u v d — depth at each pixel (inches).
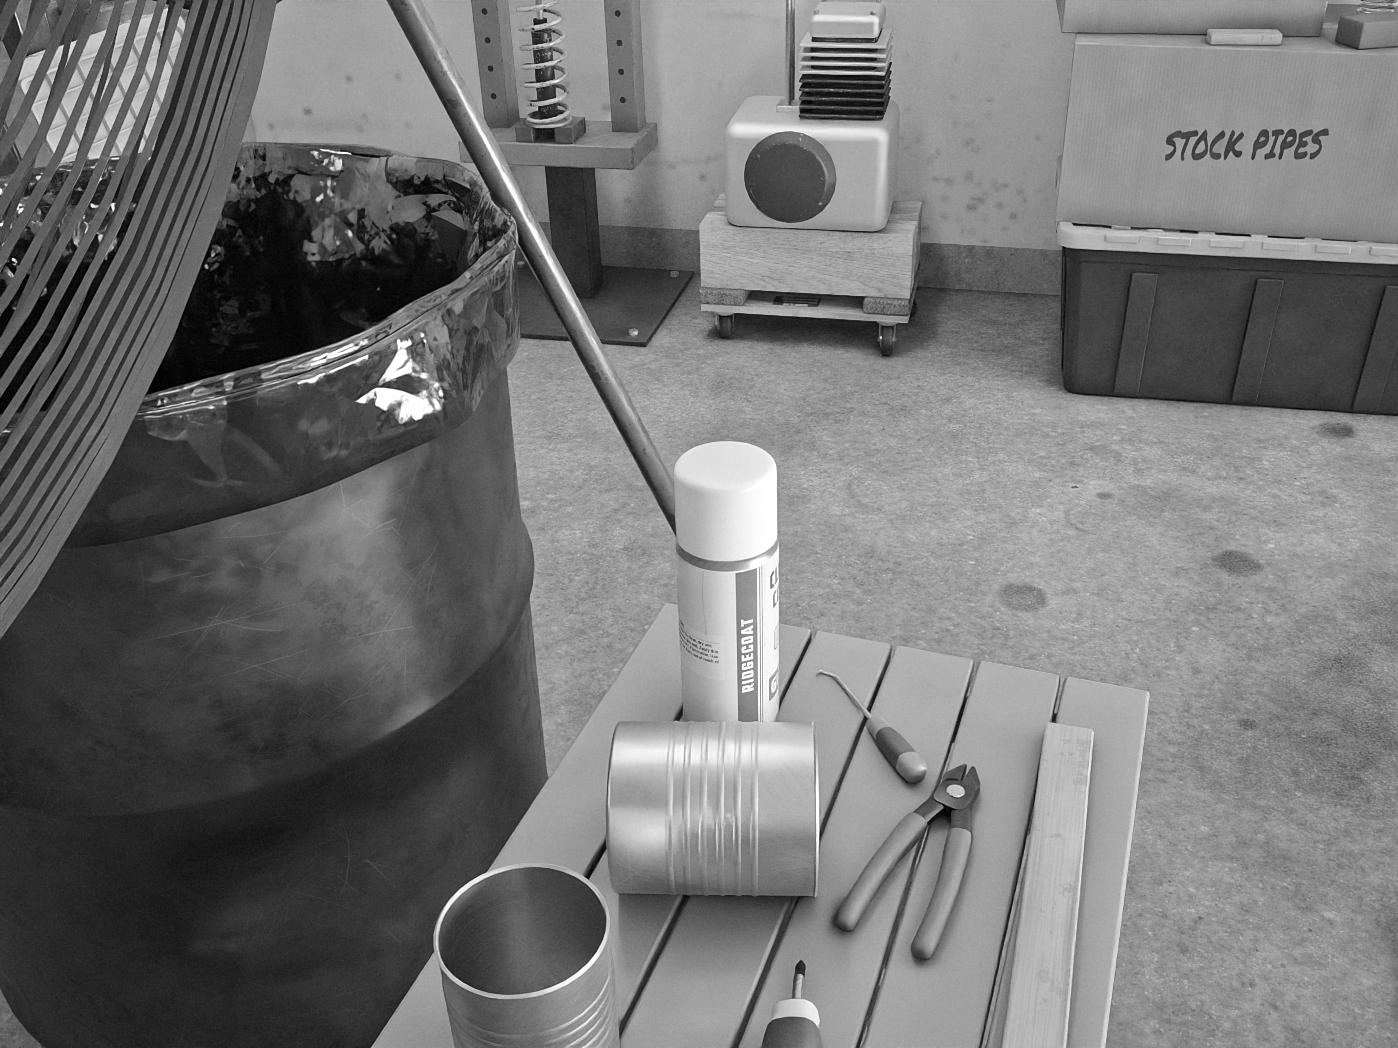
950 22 113.94
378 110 130.78
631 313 122.12
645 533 90.72
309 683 35.04
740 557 32.89
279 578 33.14
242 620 33.16
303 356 30.71
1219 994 57.36
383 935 40.63
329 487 32.94
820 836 33.57
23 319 12.47
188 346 49.09
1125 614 81.14
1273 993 57.30
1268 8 92.72
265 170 46.29
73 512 15.19
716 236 111.85
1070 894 30.51
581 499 94.84
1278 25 93.16
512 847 32.97
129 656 32.64
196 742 34.44
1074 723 36.27
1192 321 100.81
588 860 32.52
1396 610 80.61
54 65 87.28
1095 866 31.84
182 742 34.32
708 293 114.05
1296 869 63.27
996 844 32.56
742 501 32.10
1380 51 89.05
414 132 131.08
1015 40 113.43
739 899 31.32
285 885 37.81
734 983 29.27
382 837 38.91
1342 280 96.54
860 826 33.22
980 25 113.48
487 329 35.68
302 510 32.69
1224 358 101.98
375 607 35.44
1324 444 98.40
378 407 32.25
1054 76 114.18
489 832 42.95
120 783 34.69
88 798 34.74
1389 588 82.58
